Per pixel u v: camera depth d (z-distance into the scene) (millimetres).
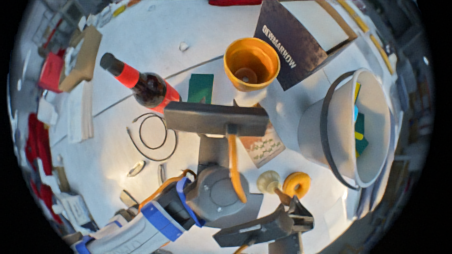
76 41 402
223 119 132
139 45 473
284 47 295
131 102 394
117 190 286
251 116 131
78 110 309
